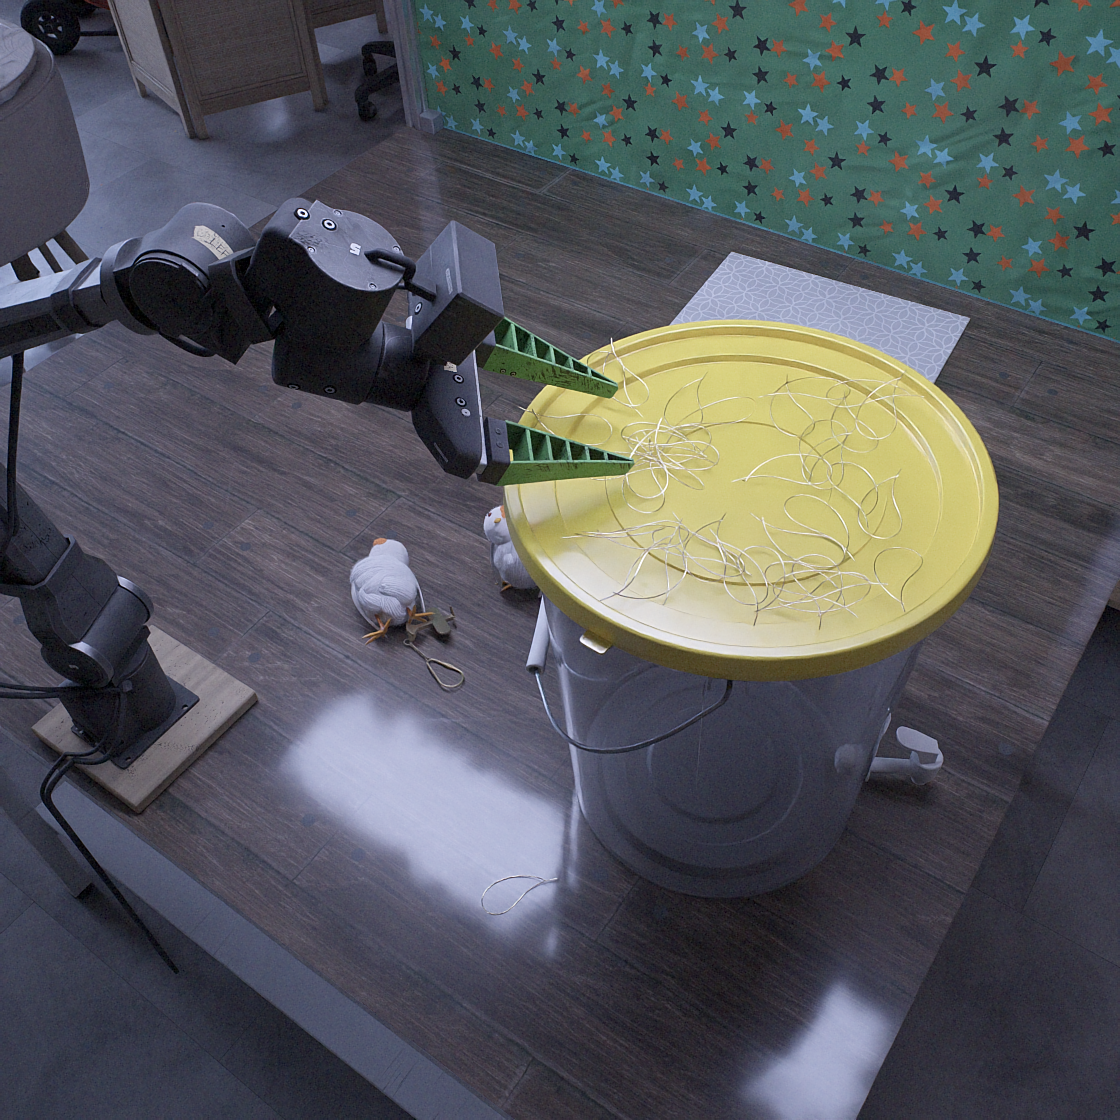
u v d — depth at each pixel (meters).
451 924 0.933
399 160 1.796
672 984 0.892
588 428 0.788
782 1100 0.831
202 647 1.142
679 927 0.923
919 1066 1.691
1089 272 1.375
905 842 0.966
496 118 1.783
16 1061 1.750
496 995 0.892
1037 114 1.292
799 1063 0.848
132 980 1.830
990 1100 1.655
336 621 1.158
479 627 1.145
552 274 1.563
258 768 1.043
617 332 1.468
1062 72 1.248
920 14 1.298
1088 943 1.806
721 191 1.619
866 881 0.944
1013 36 1.254
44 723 1.068
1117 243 1.333
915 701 1.063
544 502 0.732
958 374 1.382
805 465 0.753
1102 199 1.310
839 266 1.548
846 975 0.891
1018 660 1.090
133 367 1.460
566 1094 0.840
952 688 1.071
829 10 1.358
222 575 1.208
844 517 0.717
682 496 0.738
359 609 1.132
